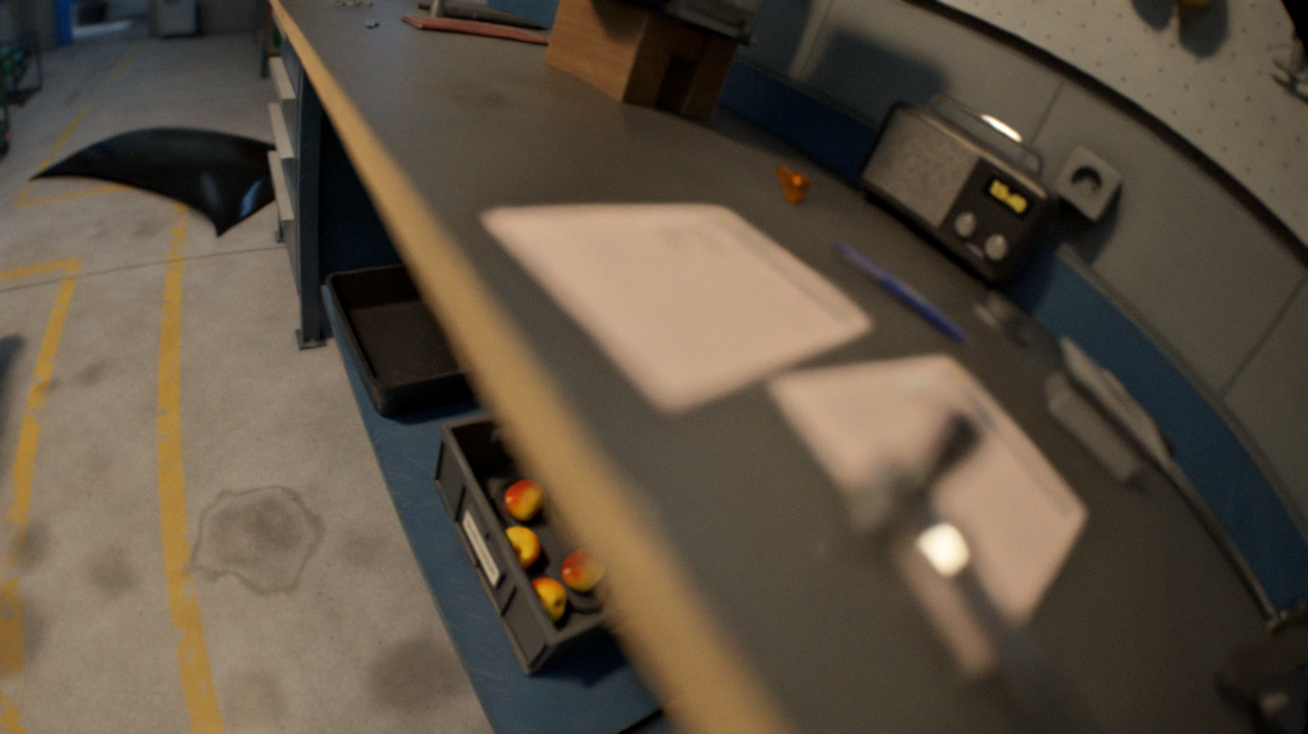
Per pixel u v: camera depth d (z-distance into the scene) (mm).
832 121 712
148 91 2894
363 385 1119
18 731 553
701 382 212
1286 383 215
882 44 612
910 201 560
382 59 543
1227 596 204
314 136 1051
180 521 971
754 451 190
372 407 1080
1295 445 204
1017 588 165
